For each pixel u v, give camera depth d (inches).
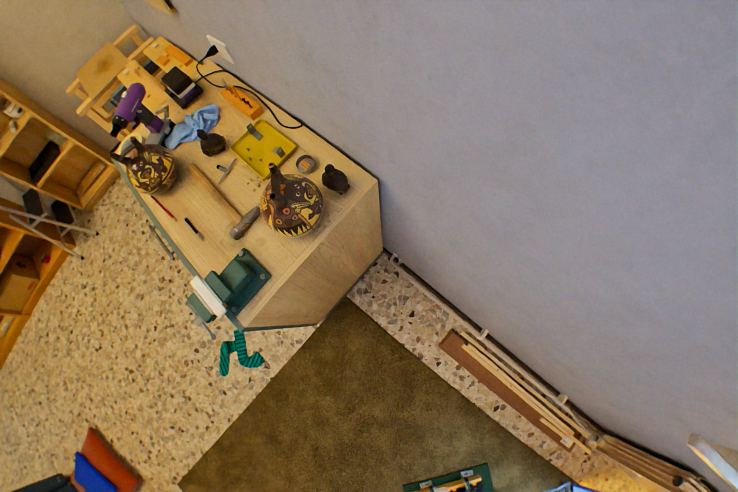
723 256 7.89
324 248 30.41
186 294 62.73
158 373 57.90
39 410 54.92
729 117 5.13
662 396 19.39
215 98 34.27
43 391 56.54
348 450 52.17
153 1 29.35
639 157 8.58
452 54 11.48
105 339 60.42
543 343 34.16
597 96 8.24
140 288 63.66
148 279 64.18
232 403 55.84
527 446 50.11
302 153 31.04
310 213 24.70
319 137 31.48
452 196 22.35
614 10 5.75
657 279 11.85
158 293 63.10
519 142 12.92
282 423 54.08
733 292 8.27
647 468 31.18
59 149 54.25
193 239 29.10
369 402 54.64
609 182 10.52
